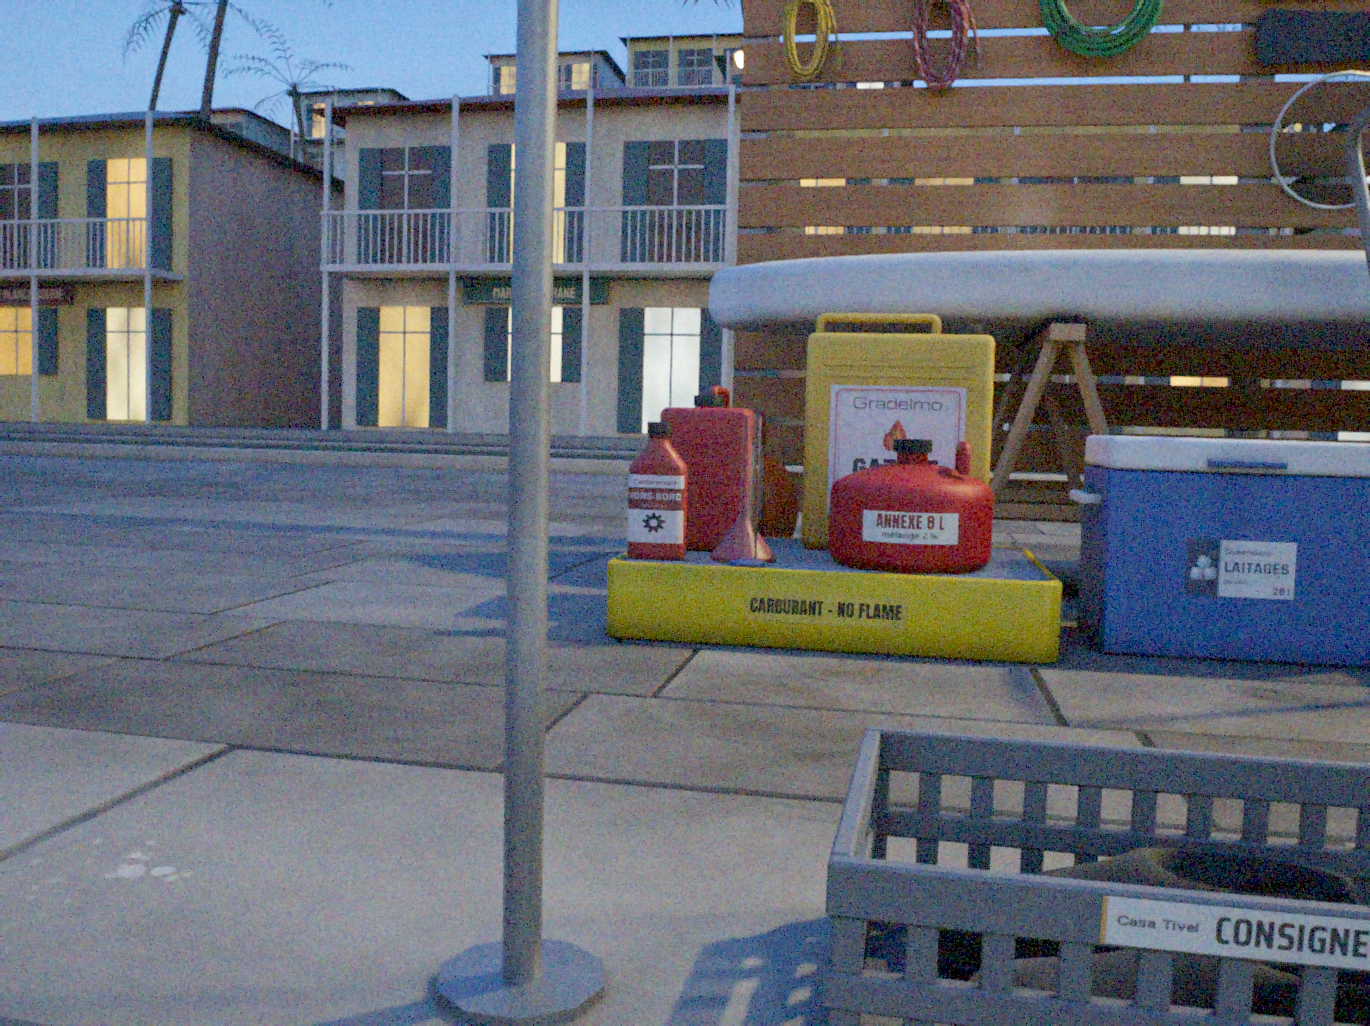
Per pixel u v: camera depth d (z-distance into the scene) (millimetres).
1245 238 3008
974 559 1882
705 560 1980
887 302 2494
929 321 2214
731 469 2101
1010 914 562
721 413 2099
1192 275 2293
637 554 1964
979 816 829
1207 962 600
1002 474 2429
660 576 1893
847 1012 586
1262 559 1819
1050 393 3012
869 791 725
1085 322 2354
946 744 829
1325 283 2242
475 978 716
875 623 1830
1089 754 807
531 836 706
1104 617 1874
